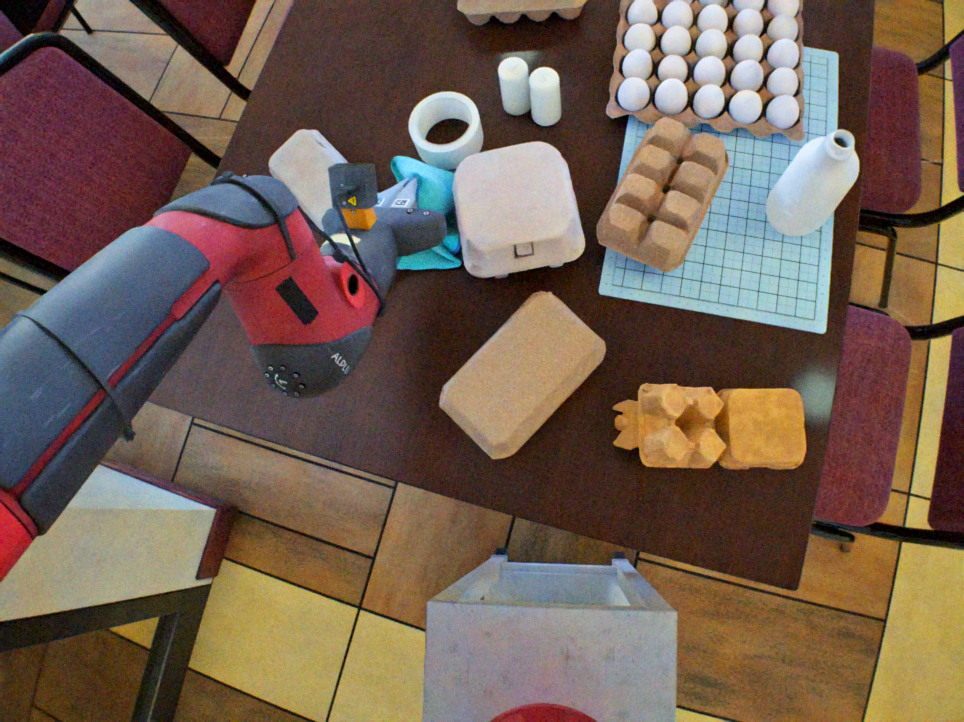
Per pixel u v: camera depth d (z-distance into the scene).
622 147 0.875
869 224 1.159
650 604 0.775
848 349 1.034
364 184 0.599
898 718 1.276
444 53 0.952
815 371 0.769
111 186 1.099
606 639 0.726
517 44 0.939
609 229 0.782
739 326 0.795
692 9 0.879
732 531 0.737
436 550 1.505
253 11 1.993
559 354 0.744
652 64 0.858
